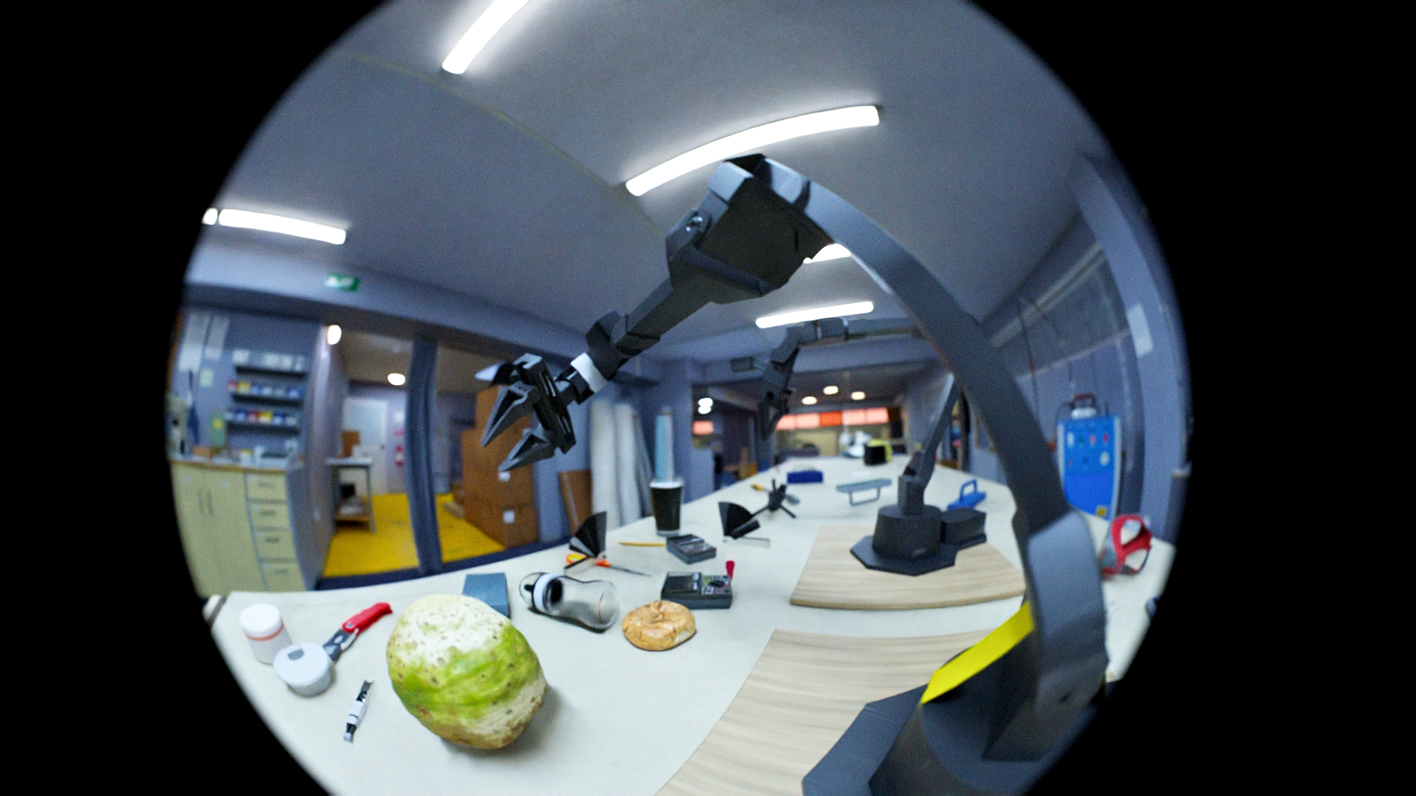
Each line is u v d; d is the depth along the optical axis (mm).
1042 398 1251
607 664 229
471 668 98
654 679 210
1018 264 1022
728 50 417
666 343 3606
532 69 408
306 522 782
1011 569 198
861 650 193
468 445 3142
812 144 816
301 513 719
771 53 404
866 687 142
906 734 54
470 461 3085
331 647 82
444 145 596
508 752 90
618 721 150
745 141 830
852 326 455
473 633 119
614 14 250
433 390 1875
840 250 1546
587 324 2873
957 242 1149
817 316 2726
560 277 1938
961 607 201
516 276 1819
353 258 949
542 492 2856
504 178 924
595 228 1449
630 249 1695
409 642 90
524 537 2655
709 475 4505
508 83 434
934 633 183
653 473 4353
